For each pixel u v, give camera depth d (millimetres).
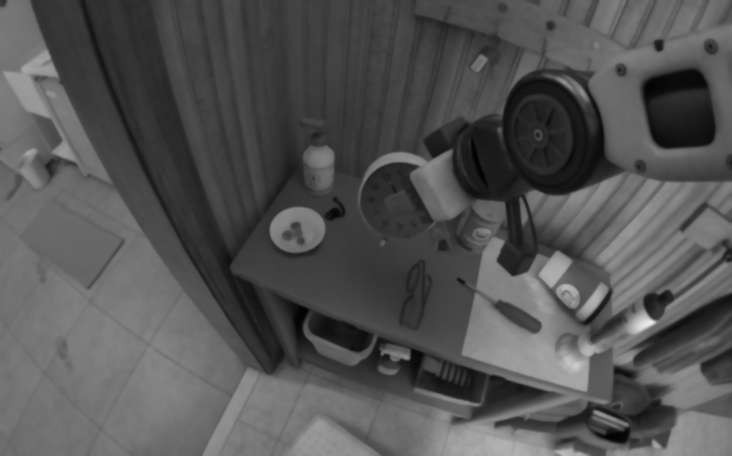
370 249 646
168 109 350
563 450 975
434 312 575
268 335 1052
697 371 771
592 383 490
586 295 522
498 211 583
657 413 832
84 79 267
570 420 994
